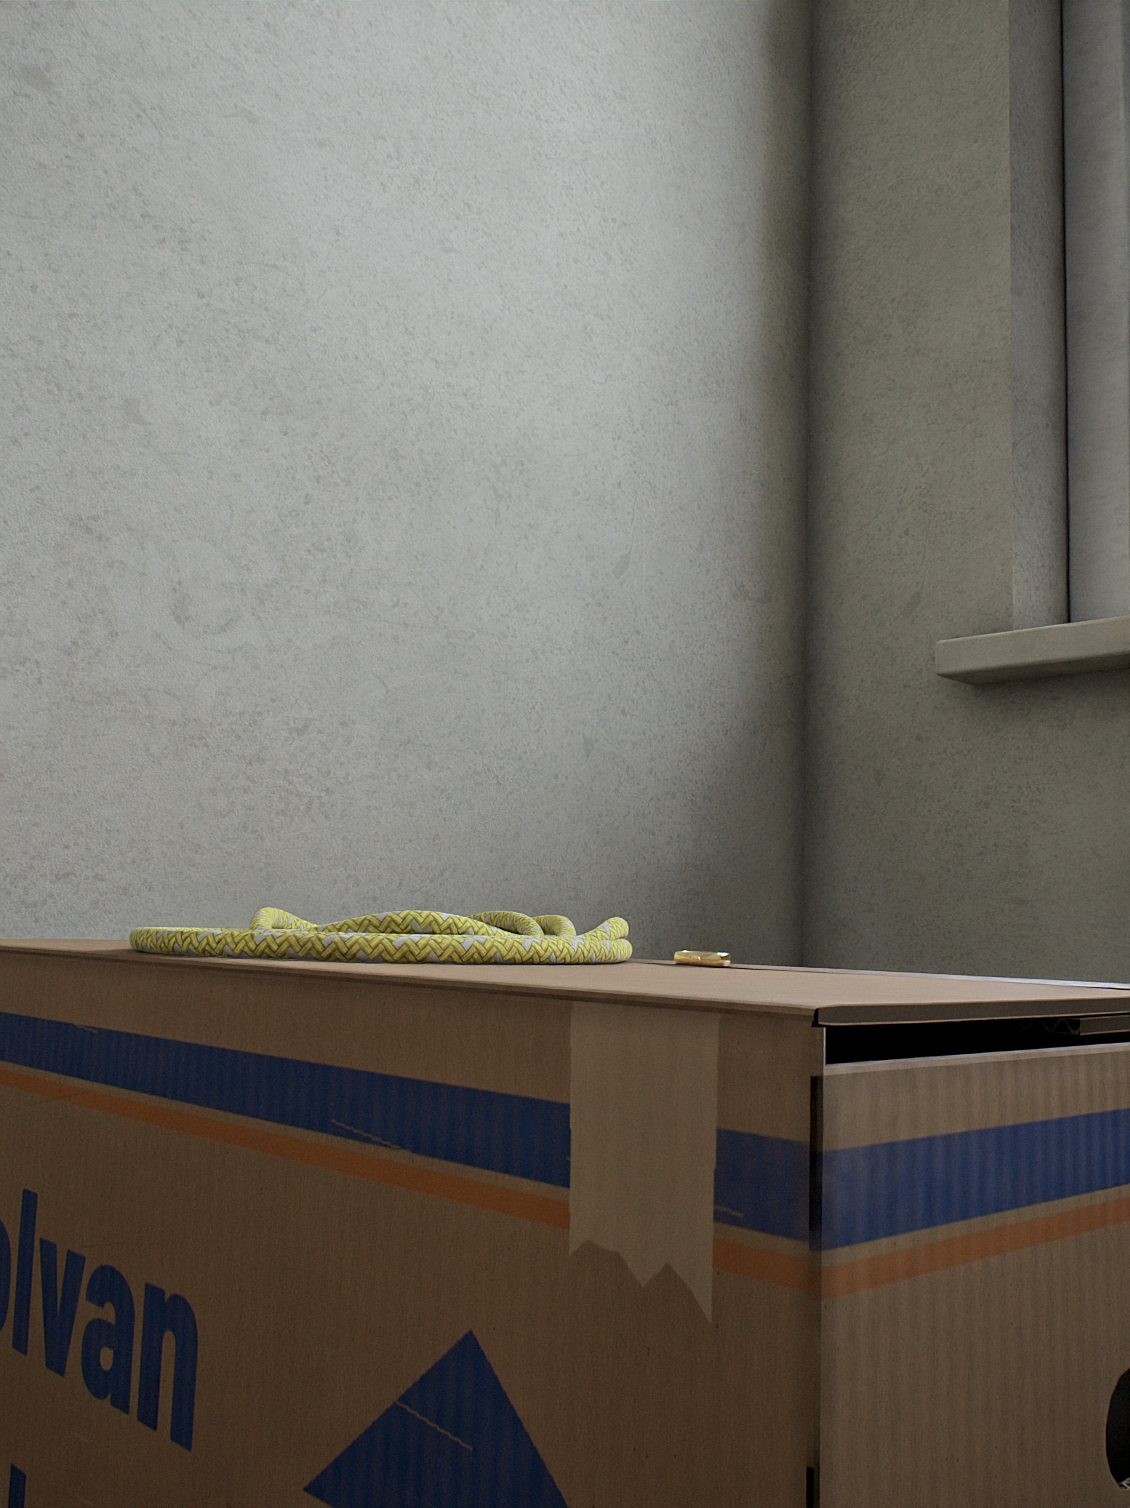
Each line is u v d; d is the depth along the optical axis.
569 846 1.092
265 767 0.900
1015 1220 0.348
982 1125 0.341
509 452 1.072
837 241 1.359
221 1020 0.476
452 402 1.034
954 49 1.288
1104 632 1.067
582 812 1.104
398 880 0.971
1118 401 1.247
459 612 1.026
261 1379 0.438
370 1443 0.395
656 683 1.177
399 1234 0.396
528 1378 0.352
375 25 1.004
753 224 1.316
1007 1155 0.347
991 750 1.189
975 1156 0.338
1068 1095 0.370
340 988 0.429
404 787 0.980
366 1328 0.402
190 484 0.874
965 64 1.278
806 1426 0.292
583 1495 0.334
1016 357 1.222
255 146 0.924
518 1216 0.361
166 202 0.875
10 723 0.784
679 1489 0.314
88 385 0.830
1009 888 1.164
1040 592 1.227
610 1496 0.328
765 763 1.278
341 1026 0.426
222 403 0.894
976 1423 0.330
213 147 0.901
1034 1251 0.353
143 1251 0.499
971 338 1.244
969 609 1.217
